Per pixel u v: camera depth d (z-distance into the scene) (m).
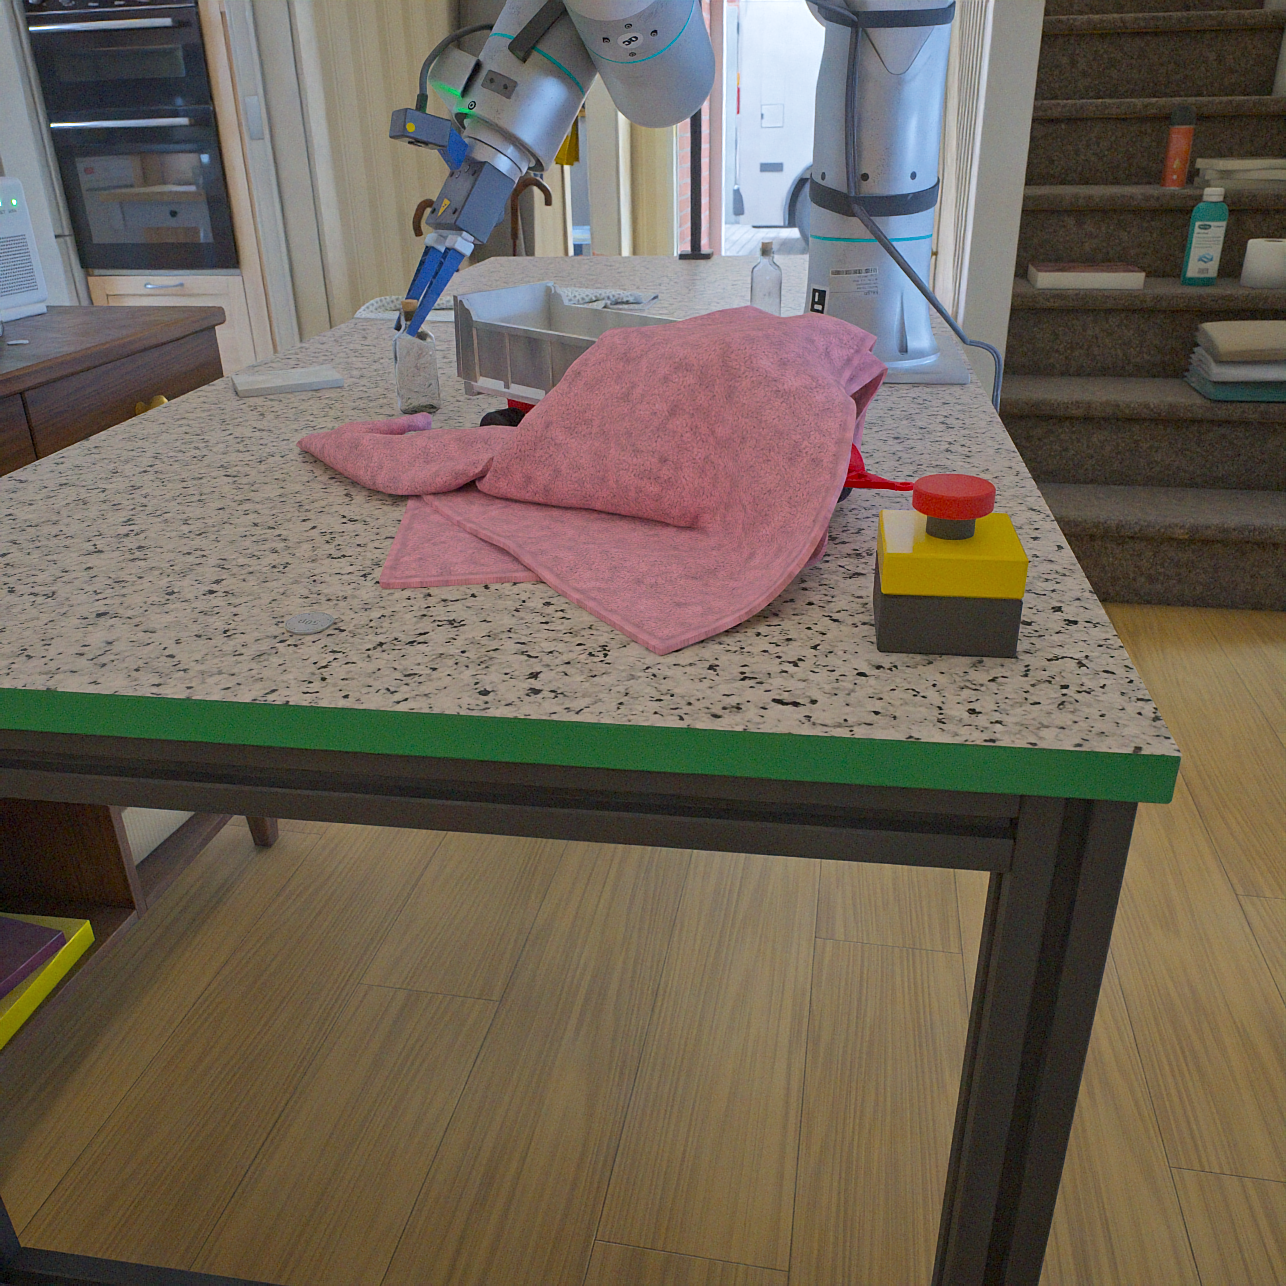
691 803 0.545
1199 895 1.562
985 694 0.524
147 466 0.907
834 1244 1.095
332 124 2.366
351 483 0.851
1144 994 1.392
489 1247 1.101
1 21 1.436
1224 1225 1.102
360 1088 1.287
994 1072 0.573
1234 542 2.372
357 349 1.346
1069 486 2.584
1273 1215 1.110
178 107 3.608
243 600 0.648
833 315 1.136
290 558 0.708
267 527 0.763
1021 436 2.578
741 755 0.504
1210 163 2.700
